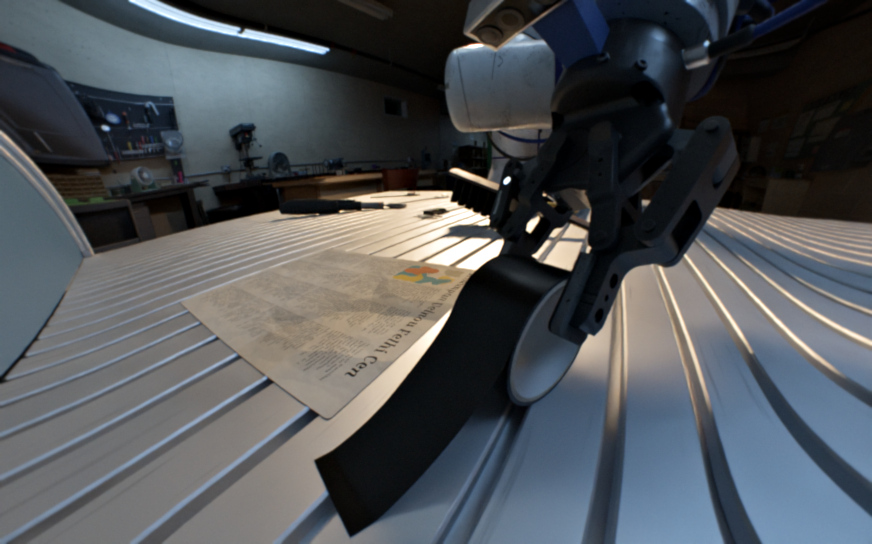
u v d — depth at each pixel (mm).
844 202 1969
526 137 943
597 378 144
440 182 6640
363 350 178
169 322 215
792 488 77
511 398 113
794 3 2140
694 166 83
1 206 298
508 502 88
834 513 72
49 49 1849
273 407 132
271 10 2166
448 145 7619
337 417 127
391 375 156
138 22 1999
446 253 375
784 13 81
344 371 159
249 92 3232
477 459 106
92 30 1961
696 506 76
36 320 208
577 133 144
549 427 118
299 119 3967
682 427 107
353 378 153
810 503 73
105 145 2076
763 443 92
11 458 99
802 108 2525
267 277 315
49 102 1708
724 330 172
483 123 300
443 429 99
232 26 2226
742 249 356
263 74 3314
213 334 198
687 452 96
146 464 99
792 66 2780
